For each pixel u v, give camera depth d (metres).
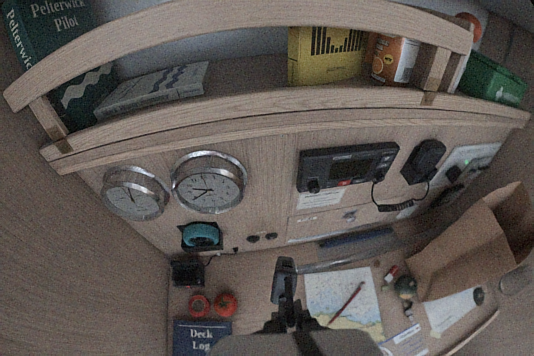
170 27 0.125
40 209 0.177
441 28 0.125
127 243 0.381
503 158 0.348
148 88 0.258
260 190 0.357
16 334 0.078
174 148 0.223
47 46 0.129
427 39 0.139
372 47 0.314
